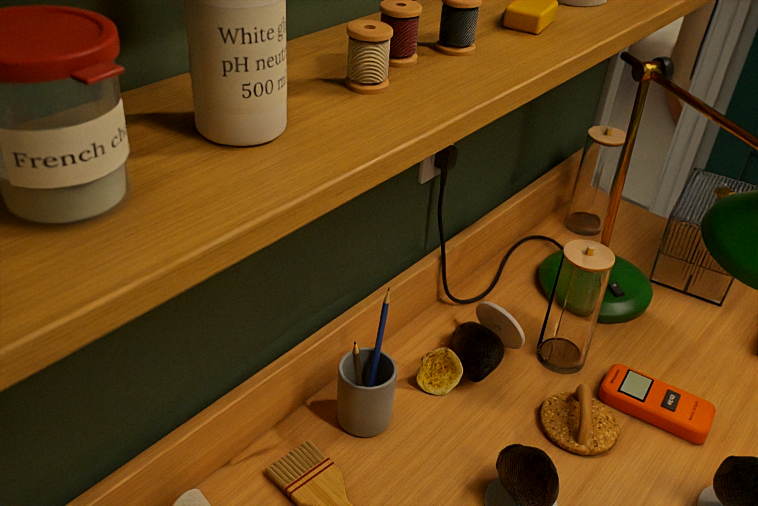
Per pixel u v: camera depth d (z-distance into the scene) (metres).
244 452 0.888
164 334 0.743
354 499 0.845
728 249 0.833
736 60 2.222
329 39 0.709
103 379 0.705
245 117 0.509
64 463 0.713
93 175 0.419
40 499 0.709
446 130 0.583
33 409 0.654
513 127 1.166
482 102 0.615
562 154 1.379
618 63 1.362
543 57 0.708
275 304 0.870
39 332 0.362
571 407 0.962
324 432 0.920
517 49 0.721
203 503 0.777
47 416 0.670
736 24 2.170
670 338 1.109
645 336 1.108
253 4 0.467
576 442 0.916
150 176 0.485
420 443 0.916
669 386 0.992
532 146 1.256
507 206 1.211
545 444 0.928
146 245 0.424
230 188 0.479
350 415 0.896
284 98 0.527
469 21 0.680
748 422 0.983
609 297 1.131
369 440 0.915
